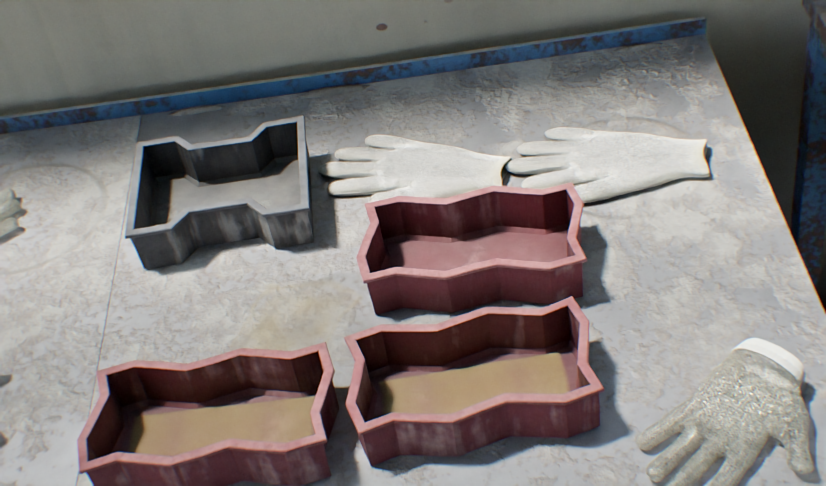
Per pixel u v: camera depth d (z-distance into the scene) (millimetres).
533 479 1251
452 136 1678
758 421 1237
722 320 1373
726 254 1447
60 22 1771
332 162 1650
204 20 1780
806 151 1868
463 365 1366
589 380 1250
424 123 1708
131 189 1579
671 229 1489
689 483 1207
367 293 1478
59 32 1782
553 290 1406
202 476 1274
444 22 1803
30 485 1334
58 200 1689
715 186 1535
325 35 1807
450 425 1245
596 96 1701
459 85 1762
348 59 1836
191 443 1337
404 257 1506
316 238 1563
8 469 1354
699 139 1605
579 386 1289
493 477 1259
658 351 1352
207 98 1798
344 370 1393
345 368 1395
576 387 1322
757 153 1994
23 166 1757
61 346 1482
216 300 1504
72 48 1800
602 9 1803
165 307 1507
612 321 1393
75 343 1482
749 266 1428
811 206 1940
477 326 1346
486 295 1427
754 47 1861
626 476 1239
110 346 1471
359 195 1613
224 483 1290
